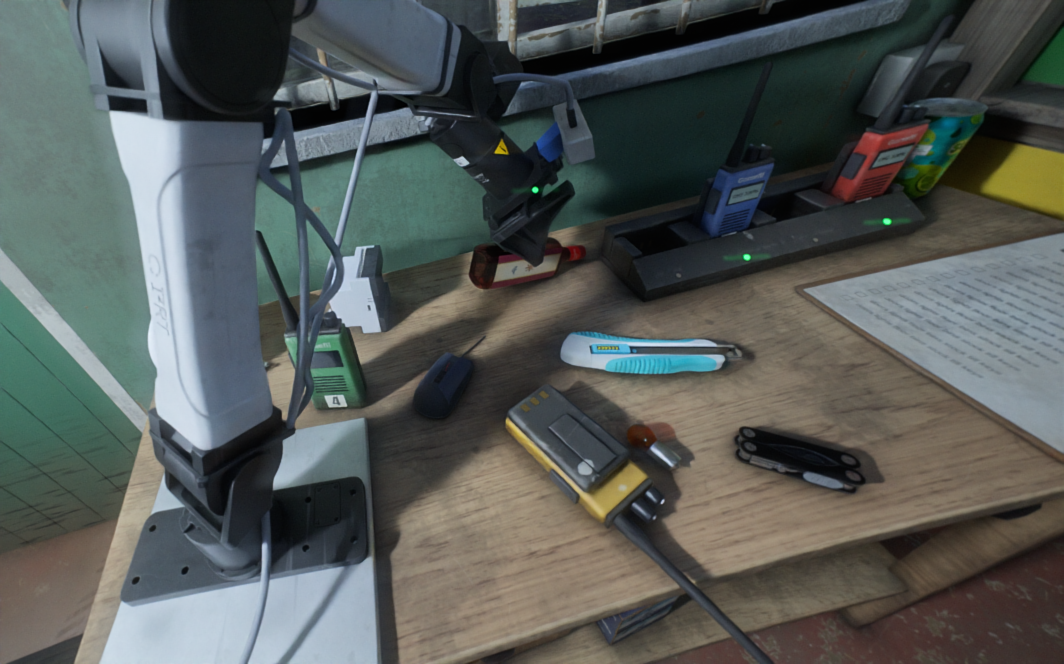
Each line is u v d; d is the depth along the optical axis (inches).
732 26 25.15
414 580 14.04
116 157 21.00
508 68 18.45
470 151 18.14
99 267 24.10
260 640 13.05
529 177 19.00
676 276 21.34
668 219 22.98
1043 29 24.15
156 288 10.10
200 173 8.90
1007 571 37.04
